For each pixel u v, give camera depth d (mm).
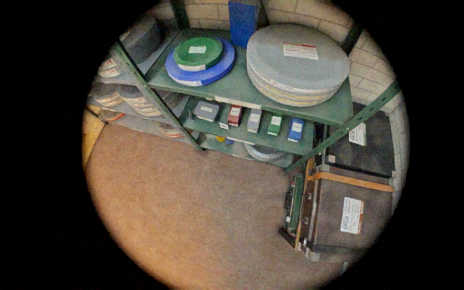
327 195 619
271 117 809
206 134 1232
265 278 943
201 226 1087
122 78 541
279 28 510
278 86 418
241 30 522
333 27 520
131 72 472
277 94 446
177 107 908
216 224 1094
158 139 1368
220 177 1233
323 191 626
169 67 516
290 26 518
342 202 606
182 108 905
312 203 675
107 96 842
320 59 445
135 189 1186
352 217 579
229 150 1177
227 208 1140
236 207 1143
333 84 404
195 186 1204
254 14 444
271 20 572
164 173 1244
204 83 503
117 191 1173
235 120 802
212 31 647
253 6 420
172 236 1053
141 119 1294
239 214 1123
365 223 565
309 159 860
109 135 1388
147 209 1126
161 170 1254
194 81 489
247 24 489
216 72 501
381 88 694
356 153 692
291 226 937
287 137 809
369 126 752
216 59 497
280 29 509
